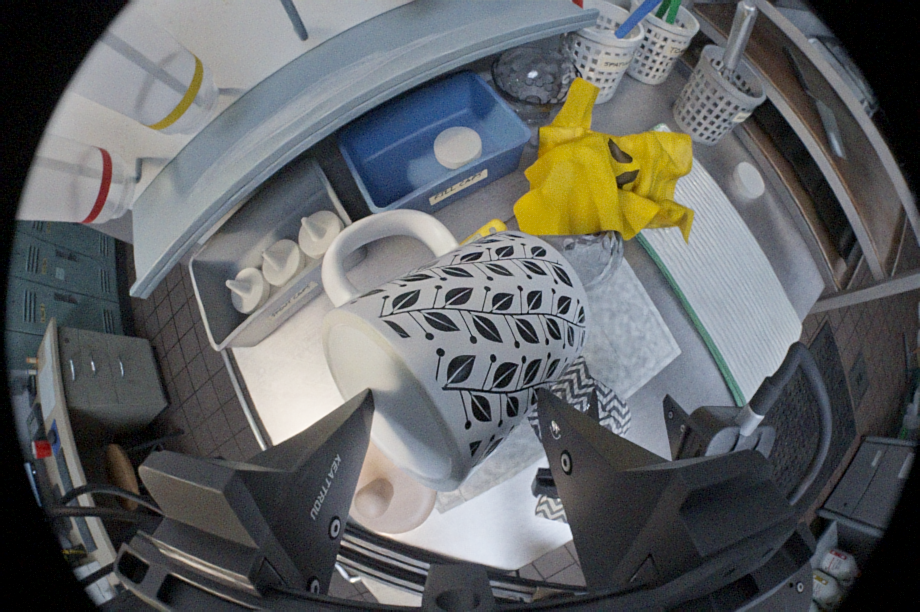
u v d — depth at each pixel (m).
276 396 0.383
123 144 0.175
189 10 0.122
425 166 0.408
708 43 0.479
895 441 0.737
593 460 0.080
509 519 0.350
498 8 0.242
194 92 0.140
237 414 1.290
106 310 1.152
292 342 0.390
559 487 0.100
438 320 0.101
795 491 0.100
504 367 0.107
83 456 0.828
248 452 1.264
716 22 0.358
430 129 0.416
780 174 0.416
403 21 0.244
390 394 0.109
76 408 0.668
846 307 1.184
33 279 0.626
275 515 0.056
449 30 0.238
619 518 0.065
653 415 0.357
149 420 1.228
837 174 0.285
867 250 0.279
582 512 0.084
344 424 0.093
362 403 0.107
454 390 0.093
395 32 0.242
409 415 0.107
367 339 0.102
